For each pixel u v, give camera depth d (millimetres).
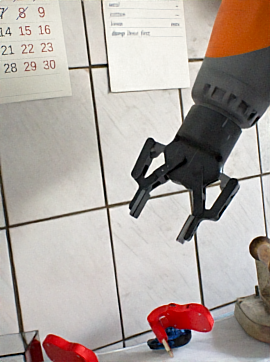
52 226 866
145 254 951
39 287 858
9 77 827
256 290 948
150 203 954
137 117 939
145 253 951
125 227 931
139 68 937
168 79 966
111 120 914
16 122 835
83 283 894
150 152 820
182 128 797
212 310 1026
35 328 856
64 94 870
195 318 821
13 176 834
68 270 881
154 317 839
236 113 777
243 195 1057
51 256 866
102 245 910
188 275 997
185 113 988
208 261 1018
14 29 829
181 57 979
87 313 899
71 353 747
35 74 846
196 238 1004
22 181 841
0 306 828
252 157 1065
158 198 963
